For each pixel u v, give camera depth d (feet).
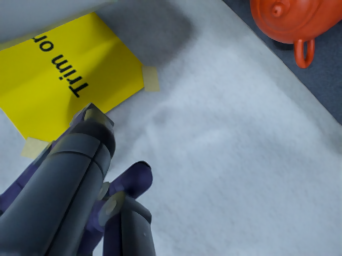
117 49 0.827
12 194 0.361
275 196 0.827
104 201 0.420
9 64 0.683
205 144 0.814
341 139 1.062
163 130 0.782
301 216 0.832
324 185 0.923
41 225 0.175
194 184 0.746
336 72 0.736
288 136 0.955
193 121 0.833
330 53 0.716
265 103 0.981
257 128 0.916
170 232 0.668
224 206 0.751
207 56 0.974
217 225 0.720
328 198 0.904
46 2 0.374
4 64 0.678
